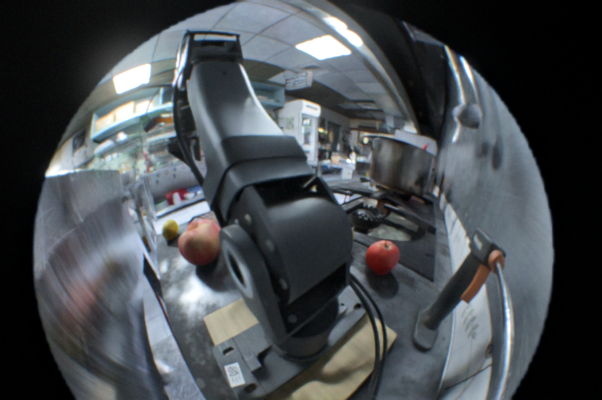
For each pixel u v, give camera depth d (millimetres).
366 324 175
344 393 111
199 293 227
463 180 337
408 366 130
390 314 197
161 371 369
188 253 231
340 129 5018
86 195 63
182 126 240
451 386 79
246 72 1455
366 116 4107
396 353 148
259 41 587
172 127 1746
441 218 569
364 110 3471
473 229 216
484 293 115
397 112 2723
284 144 87
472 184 240
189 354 146
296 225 75
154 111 1124
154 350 431
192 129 266
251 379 117
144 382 73
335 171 5956
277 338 88
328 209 90
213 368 138
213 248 257
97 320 55
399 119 3090
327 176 4634
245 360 126
